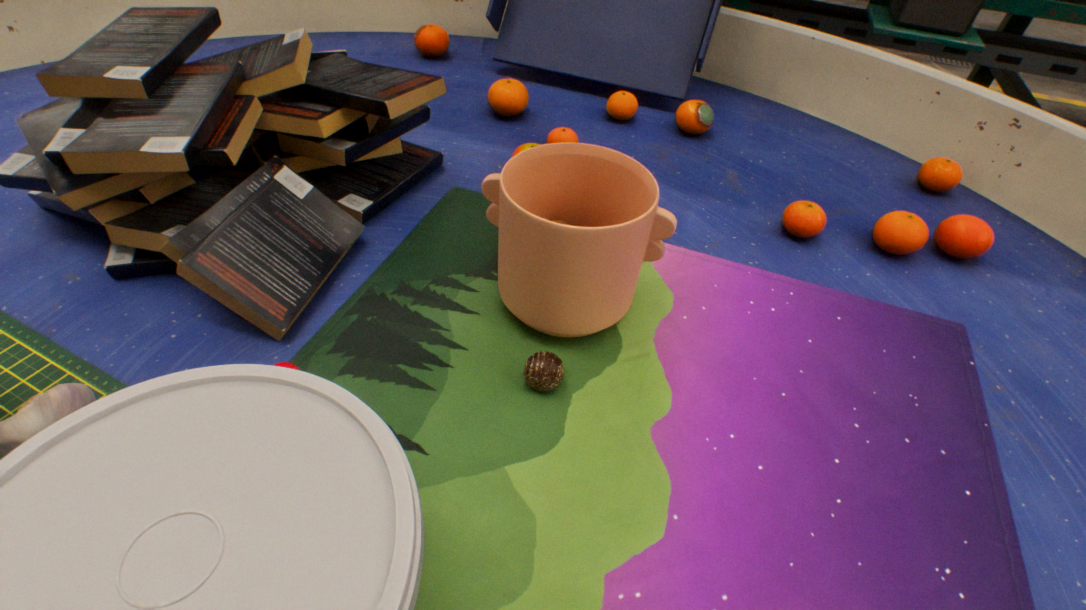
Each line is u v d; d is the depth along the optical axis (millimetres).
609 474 469
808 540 438
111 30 628
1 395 484
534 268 504
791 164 880
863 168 886
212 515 282
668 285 649
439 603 388
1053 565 437
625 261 502
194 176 751
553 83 1050
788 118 1004
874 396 548
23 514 277
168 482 294
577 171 583
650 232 518
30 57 962
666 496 457
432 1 1173
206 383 340
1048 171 782
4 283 585
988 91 836
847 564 426
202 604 253
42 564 261
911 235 686
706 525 442
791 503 460
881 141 950
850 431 516
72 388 436
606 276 503
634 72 980
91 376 504
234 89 607
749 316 620
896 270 699
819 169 875
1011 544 446
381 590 262
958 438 518
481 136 882
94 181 546
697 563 420
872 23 984
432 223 707
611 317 552
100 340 538
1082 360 604
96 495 286
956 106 865
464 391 521
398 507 286
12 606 248
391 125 722
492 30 1198
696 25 954
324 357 540
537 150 555
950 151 879
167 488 292
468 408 508
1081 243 751
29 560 262
